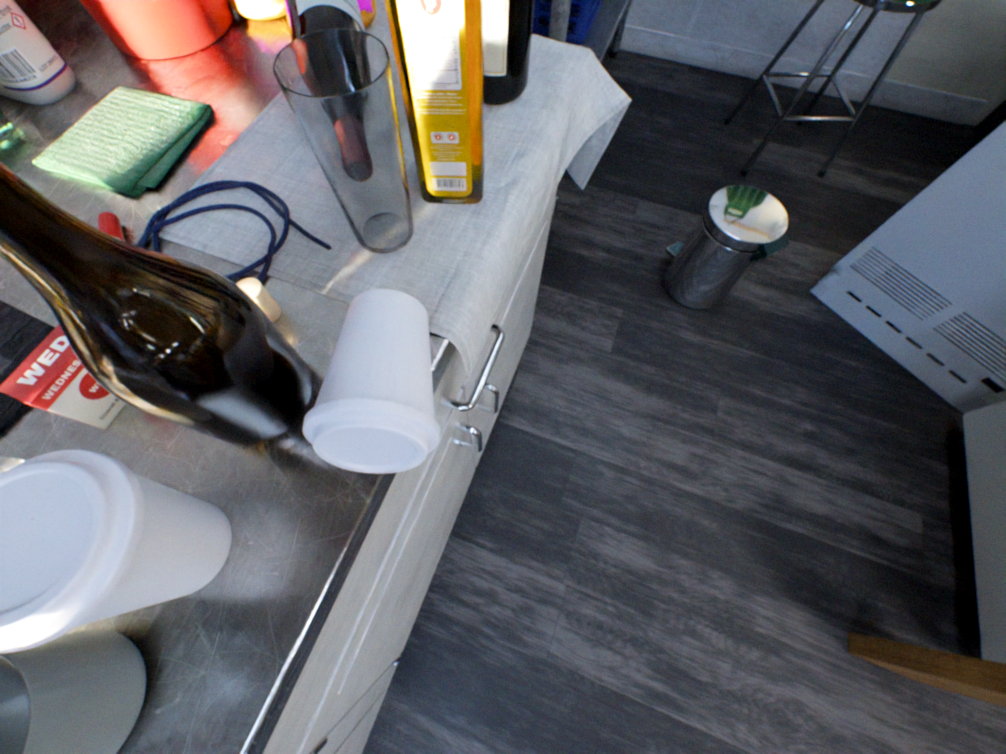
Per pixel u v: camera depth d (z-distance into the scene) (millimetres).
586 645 1041
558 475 1213
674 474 1214
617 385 1329
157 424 341
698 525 1157
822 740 964
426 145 371
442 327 375
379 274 402
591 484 1203
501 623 1061
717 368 1354
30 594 185
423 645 1041
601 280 1497
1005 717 982
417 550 647
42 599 182
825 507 1176
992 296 1079
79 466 209
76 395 309
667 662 1026
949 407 1299
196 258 411
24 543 194
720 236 1170
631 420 1282
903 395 1315
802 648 1038
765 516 1166
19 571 189
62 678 217
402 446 281
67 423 342
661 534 1147
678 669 1021
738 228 1153
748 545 1136
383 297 313
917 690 1003
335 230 424
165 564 234
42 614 182
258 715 263
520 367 1355
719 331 1410
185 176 457
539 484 1203
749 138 1804
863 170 1724
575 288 1483
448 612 1071
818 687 1006
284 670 273
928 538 1143
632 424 1276
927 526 1155
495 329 503
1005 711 986
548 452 1241
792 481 1206
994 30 1580
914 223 1129
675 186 1687
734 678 1013
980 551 1046
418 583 784
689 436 1261
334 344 372
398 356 284
